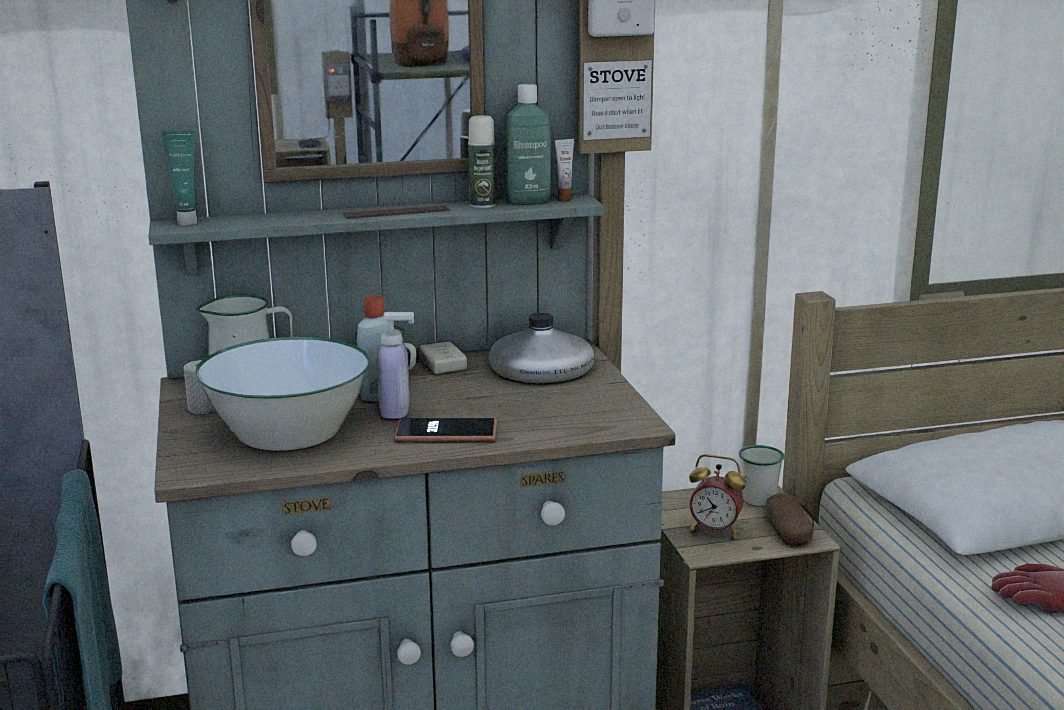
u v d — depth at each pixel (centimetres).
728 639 268.5
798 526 230.9
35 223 199.3
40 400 208.6
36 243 200.3
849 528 243.9
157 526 243.7
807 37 242.6
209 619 189.4
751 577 264.7
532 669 206.5
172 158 203.8
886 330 252.1
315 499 187.1
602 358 228.9
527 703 208.5
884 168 256.0
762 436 270.3
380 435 196.8
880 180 256.6
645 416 203.4
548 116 216.5
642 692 213.5
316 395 184.6
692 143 244.5
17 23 208.2
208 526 184.5
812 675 245.1
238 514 185.0
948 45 250.4
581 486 197.6
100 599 199.1
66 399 209.6
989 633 203.6
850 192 256.1
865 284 263.4
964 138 261.2
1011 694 196.2
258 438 188.7
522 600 201.3
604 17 210.8
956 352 257.9
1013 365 262.5
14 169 215.9
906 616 225.6
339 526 189.7
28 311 203.5
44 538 216.5
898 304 251.2
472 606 199.9
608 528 201.3
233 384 201.3
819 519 257.2
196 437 196.4
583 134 219.5
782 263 257.9
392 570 194.3
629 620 208.1
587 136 219.7
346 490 188.0
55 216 220.0
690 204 248.3
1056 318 261.2
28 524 215.0
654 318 254.6
